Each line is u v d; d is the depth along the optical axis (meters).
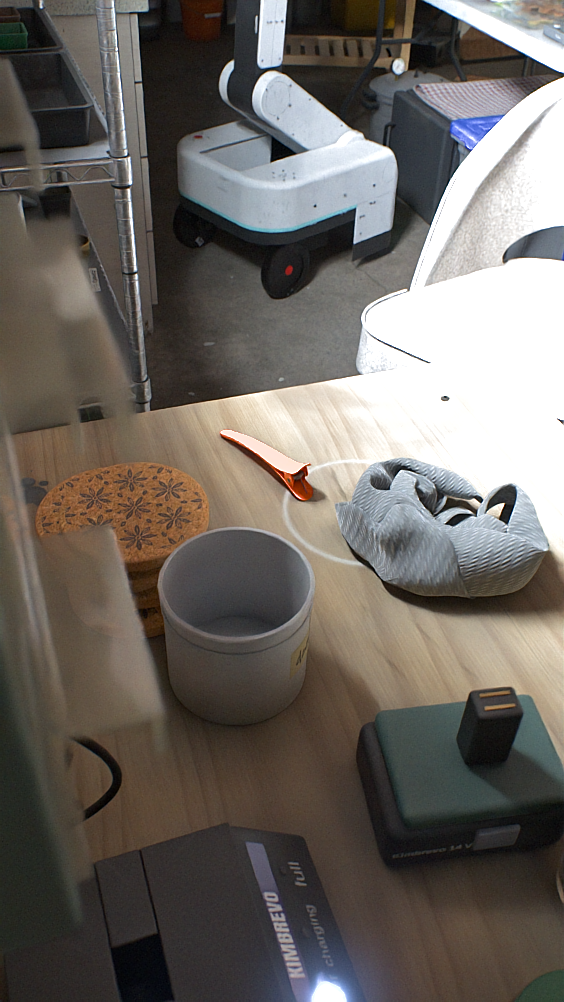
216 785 0.513
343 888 0.469
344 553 0.660
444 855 0.472
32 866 0.148
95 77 2.082
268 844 0.435
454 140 3.011
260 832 0.438
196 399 2.357
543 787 0.463
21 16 1.624
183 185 2.770
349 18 5.216
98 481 0.607
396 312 1.735
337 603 0.622
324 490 0.713
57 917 0.162
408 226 3.217
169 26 5.226
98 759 0.523
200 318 2.678
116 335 1.601
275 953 0.385
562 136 1.851
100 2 1.111
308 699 0.560
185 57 4.754
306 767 0.523
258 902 0.401
